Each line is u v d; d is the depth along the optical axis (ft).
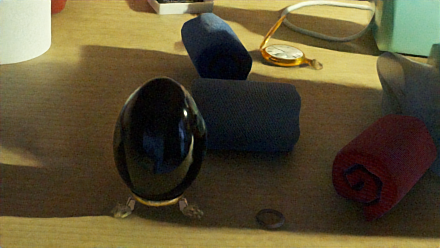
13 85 2.063
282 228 1.536
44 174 1.642
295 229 1.537
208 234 1.493
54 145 1.769
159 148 1.406
